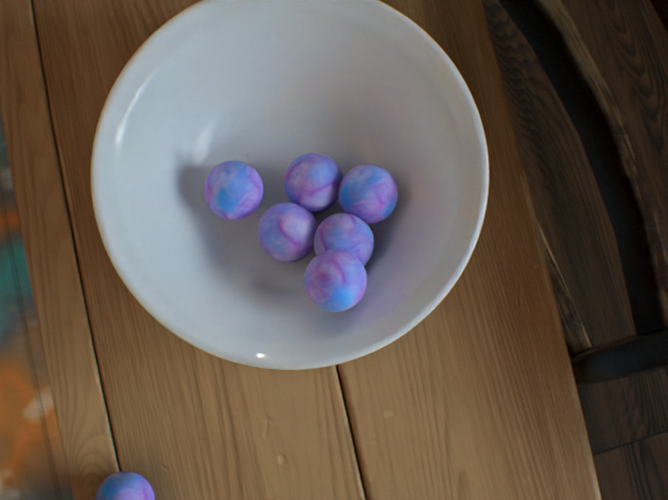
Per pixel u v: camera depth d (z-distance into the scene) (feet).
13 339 2.579
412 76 2.490
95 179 2.395
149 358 2.584
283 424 2.572
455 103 2.449
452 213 2.439
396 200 2.513
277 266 2.576
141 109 2.459
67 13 2.684
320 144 2.623
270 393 2.580
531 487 2.566
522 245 2.638
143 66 2.441
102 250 2.613
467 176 2.433
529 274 2.629
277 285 2.548
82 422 2.561
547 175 5.214
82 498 2.538
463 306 2.616
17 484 2.536
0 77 2.660
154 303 2.370
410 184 2.543
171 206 2.524
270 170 2.615
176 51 2.464
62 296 2.597
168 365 2.583
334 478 2.559
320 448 2.567
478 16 2.707
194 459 2.557
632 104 5.268
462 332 2.608
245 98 2.601
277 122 2.624
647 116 5.263
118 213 2.407
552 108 5.256
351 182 2.486
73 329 2.588
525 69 5.277
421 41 2.456
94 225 2.620
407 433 2.576
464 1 2.711
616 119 3.038
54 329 2.587
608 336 5.124
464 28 2.702
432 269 2.413
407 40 2.465
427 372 2.595
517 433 2.581
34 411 2.559
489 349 2.605
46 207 2.623
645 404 5.088
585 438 2.586
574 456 2.577
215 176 2.500
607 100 3.045
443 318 2.611
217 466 2.556
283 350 2.374
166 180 2.525
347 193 2.488
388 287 2.454
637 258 3.055
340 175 2.531
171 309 2.378
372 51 2.509
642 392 5.095
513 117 5.245
